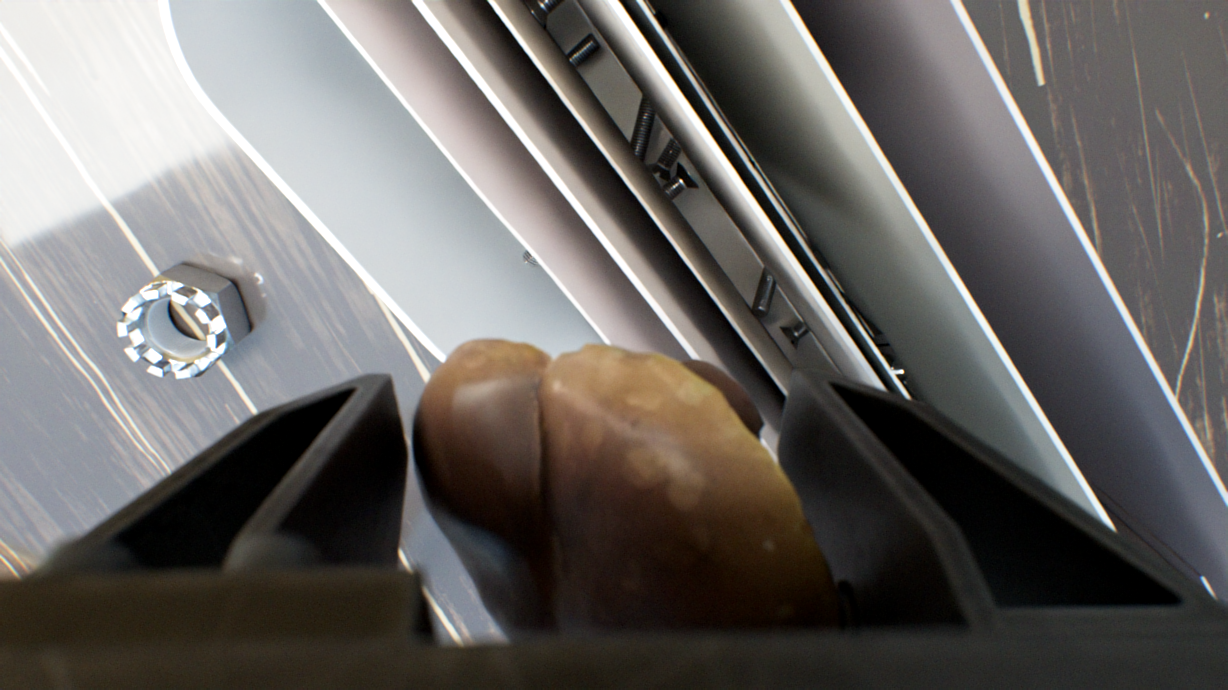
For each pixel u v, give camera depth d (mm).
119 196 380
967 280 259
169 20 199
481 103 250
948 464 81
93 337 406
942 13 146
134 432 426
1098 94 372
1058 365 228
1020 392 170
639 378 75
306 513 66
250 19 241
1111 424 219
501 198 188
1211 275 406
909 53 174
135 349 375
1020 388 168
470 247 313
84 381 415
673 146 358
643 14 167
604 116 296
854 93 235
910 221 158
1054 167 384
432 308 248
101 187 378
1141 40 363
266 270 394
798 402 93
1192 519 210
